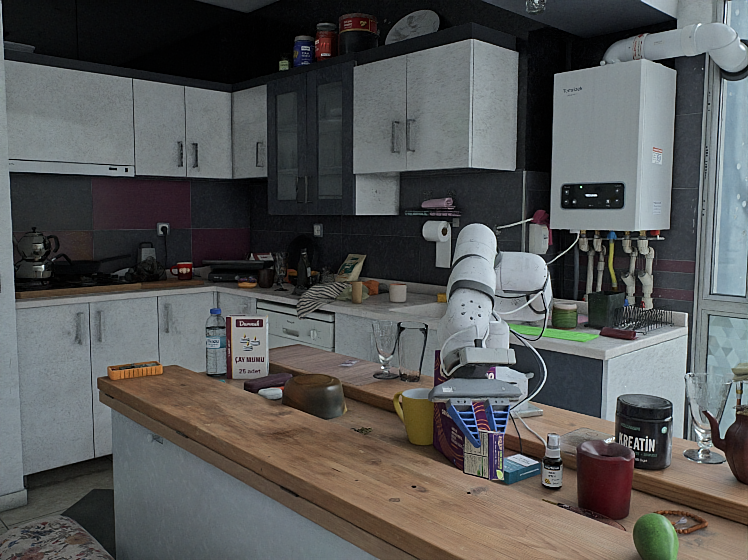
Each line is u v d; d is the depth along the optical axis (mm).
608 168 2516
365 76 3040
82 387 3149
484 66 2654
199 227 4166
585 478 1075
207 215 4199
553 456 1180
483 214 2988
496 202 2932
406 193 3336
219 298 3609
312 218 3915
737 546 984
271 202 3657
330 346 2908
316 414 1570
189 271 3649
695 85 2550
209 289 3563
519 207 2845
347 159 3166
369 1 3460
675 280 2650
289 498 1172
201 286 3556
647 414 1175
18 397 2855
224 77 4223
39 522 1801
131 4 3771
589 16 2559
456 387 1069
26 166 3161
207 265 4223
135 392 1683
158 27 3890
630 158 2450
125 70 3460
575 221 2631
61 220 3590
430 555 923
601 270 2818
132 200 3855
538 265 1297
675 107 2610
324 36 3308
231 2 4086
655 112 2483
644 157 2445
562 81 2637
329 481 1131
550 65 2902
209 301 3590
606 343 2041
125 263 3852
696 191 2571
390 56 2945
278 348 2233
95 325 3172
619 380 2010
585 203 2593
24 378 2968
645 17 2569
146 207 3917
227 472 1329
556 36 2850
